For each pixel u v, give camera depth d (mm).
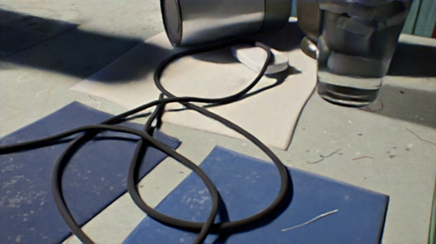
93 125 336
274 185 287
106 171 303
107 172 302
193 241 237
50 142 336
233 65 454
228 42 484
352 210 266
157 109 365
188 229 255
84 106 384
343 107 376
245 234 250
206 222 246
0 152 325
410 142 328
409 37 517
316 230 252
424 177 293
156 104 370
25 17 608
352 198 275
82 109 380
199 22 455
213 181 292
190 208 270
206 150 324
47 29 559
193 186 288
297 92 400
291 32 537
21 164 312
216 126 352
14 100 397
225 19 467
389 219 259
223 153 319
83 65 462
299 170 301
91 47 506
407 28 1495
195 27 457
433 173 296
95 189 287
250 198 277
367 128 346
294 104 381
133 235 251
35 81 431
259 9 480
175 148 326
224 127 350
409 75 428
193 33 462
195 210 268
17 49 502
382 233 249
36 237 251
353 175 296
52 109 381
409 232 250
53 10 635
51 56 485
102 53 490
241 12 472
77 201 277
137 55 482
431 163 306
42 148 329
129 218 264
